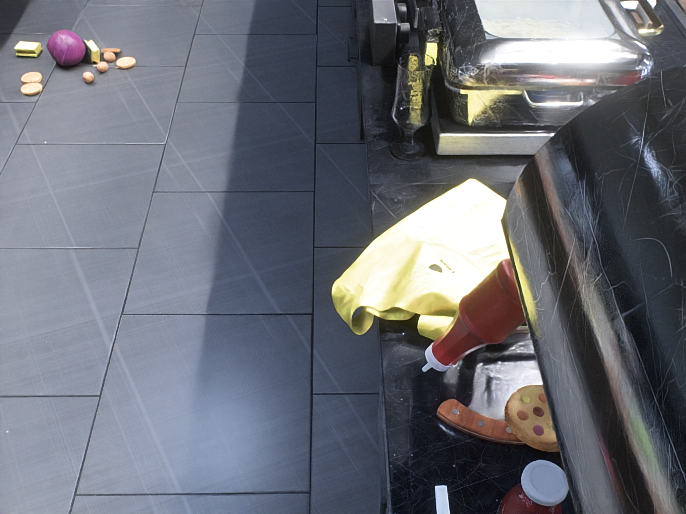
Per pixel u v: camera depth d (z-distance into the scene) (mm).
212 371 2112
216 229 2545
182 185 2716
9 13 3670
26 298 2305
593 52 1229
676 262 574
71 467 1891
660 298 568
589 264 646
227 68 3314
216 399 2044
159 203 2642
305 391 2066
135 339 2193
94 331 2213
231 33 3547
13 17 3640
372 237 1220
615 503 537
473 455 927
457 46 1248
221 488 1854
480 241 1205
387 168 1347
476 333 906
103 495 1838
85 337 2196
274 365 2130
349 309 1120
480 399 988
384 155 1376
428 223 1236
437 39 1328
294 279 2377
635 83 721
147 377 2095
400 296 1054
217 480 1869
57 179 2733
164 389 2066
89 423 1985
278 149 2880
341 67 3331
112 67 3304
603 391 581
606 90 1253
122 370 2112
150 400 2040
